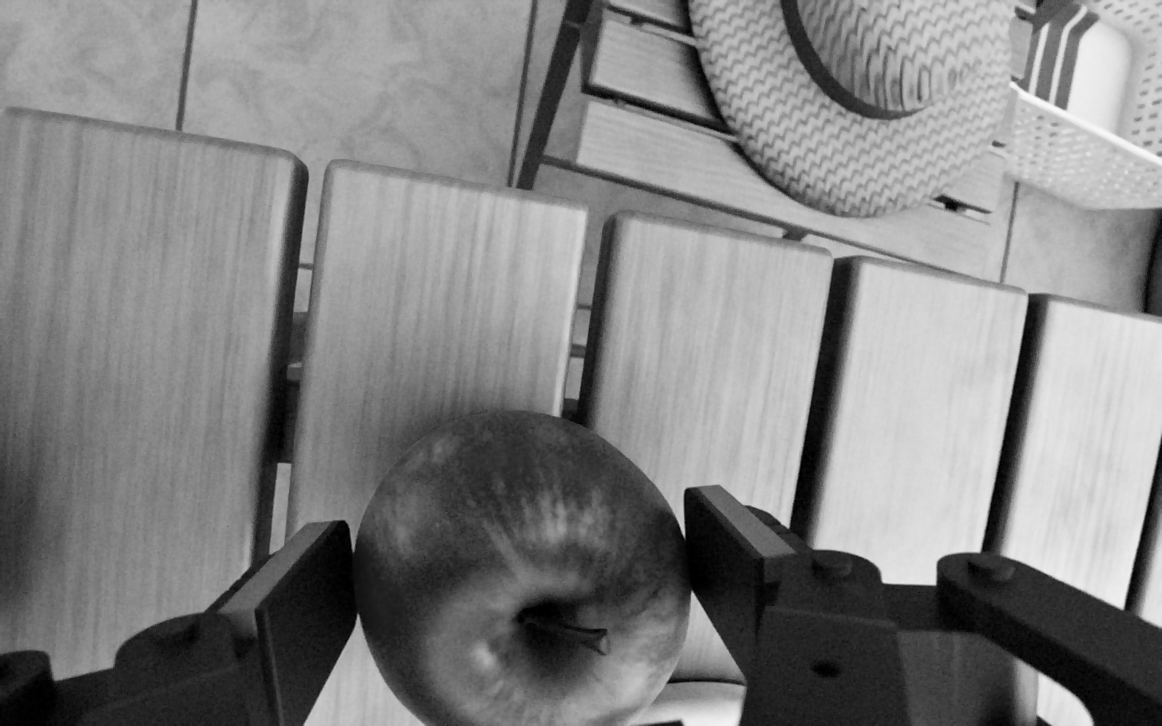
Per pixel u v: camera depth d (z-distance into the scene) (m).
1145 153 0.771
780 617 0.055
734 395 0.160
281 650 0.079
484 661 0.095
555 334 0.149
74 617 0.132
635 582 0.096
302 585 0.088
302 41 0.781
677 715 0.151
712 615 0.104
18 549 0.129
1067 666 0.054
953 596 0.069
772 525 0.104
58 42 0.723
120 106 0.746
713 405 0.159
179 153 0.128
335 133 0.801
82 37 0.728
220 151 0.130
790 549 0.084
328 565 0.100
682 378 0.156
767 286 0.159
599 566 0.095
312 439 0.140
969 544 0.181
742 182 0.439
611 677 0.094
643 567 0.098
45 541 0.130
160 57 0.750
